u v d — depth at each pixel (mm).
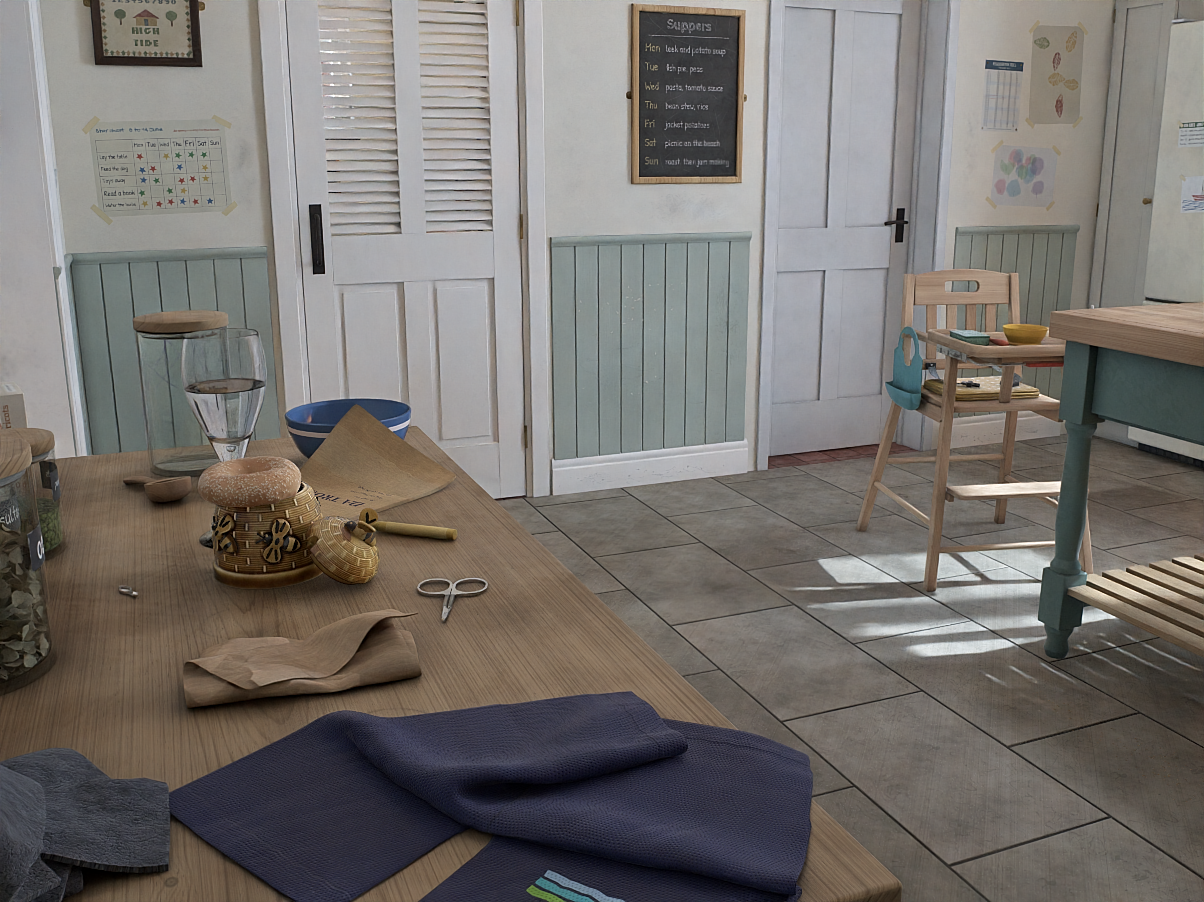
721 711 2625
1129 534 3861
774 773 646
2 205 2950
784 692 2719
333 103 3737
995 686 2738
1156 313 2692
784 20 4461
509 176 4017
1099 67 4900
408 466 1248
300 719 717
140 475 1290
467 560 1008
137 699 743
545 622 870
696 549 3741
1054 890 1954
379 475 1237
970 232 4820
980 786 2293
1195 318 2605
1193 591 2784
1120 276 4984
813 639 3024
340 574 923
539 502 4269
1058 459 4860
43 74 2977
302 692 744
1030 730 2520
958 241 4817
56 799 578
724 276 4428
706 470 4594
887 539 3830
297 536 945
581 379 4300
